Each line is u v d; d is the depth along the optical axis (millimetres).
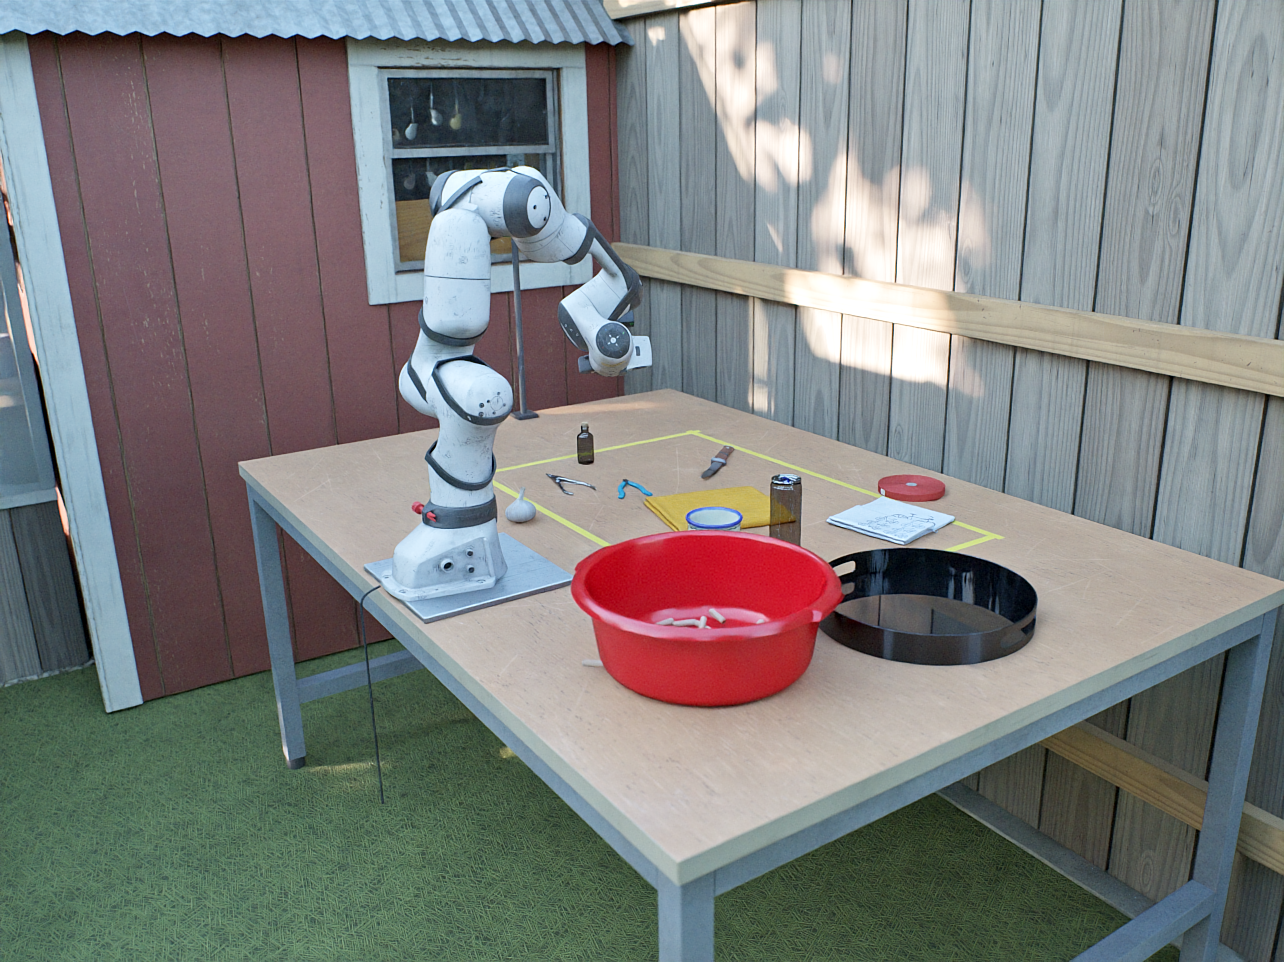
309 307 3266
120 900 2444
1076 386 2301
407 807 2772
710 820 1276
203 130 2991
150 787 2873
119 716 3231
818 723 1479
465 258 1785
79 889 2481
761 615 1773
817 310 2960
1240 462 2023
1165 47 2001
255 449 3285
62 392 2952
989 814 2677
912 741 1431
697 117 3263
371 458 2726
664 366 3669
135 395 3068
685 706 1530
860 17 2633
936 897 2410
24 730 3160
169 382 3108
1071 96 2186
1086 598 1848
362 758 2994
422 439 2886
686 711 1517
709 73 3176
